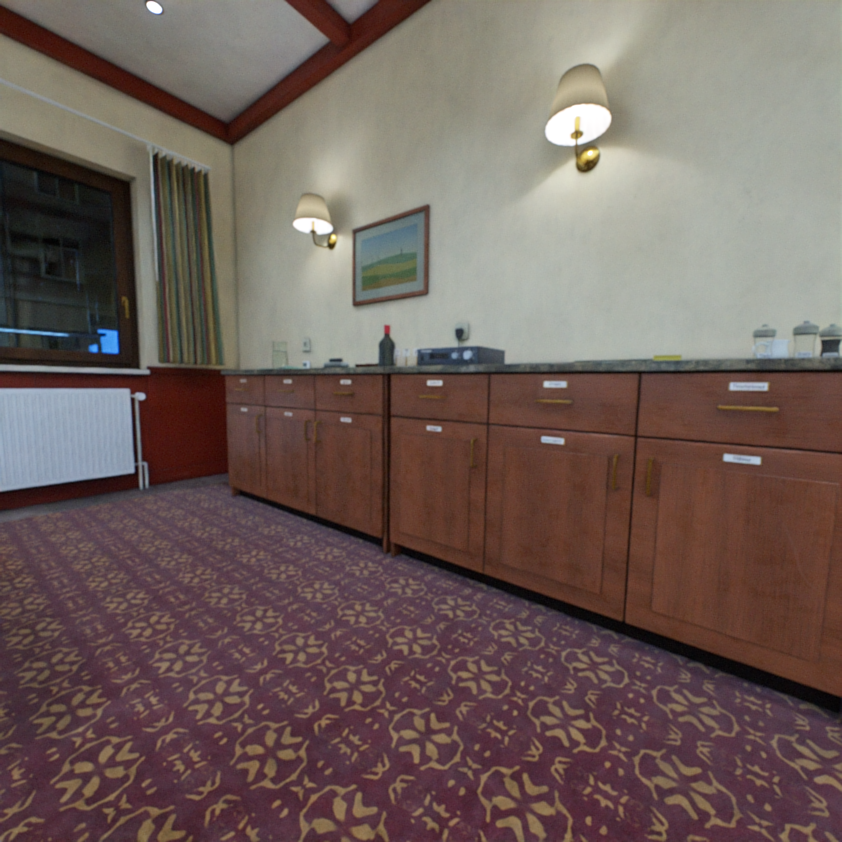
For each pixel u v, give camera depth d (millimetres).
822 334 1040
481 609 1416
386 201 2314
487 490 1473
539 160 1751
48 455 2467
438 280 2126
